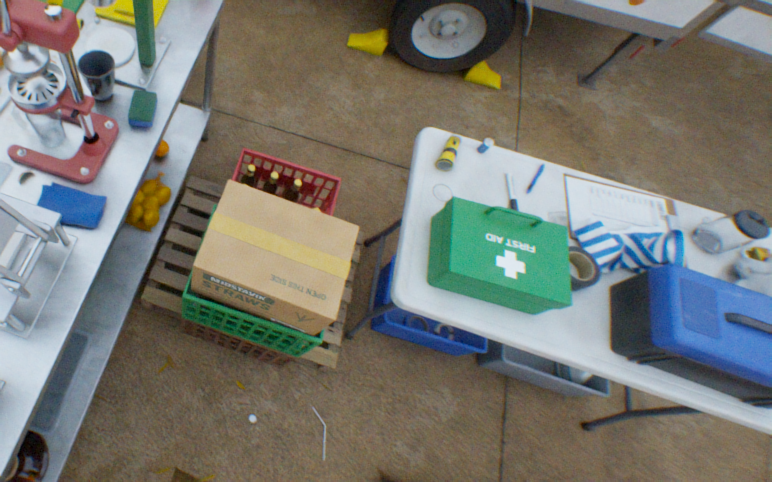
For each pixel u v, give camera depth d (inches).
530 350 47.13
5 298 34.10
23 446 55.73
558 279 44.51
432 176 54.54
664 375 45.78
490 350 71.87
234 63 99.07
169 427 68.09
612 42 107.27
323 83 97.84
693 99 100.83
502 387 72.78
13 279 31.90
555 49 105.42
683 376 45.25
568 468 68.25
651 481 68.02
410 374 72.97
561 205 53.66
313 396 70.89
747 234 47.78
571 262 50.55
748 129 97.90
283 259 43.94
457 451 68.53
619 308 47.18
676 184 90.97
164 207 72.59
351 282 73.91
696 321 40.84
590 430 69.64
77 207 43.01
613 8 83.41
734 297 42.08
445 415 70.60
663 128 96.92
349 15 107.01
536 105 97.99
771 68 106.06
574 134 95.13
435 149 56.23
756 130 97.89
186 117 80.26
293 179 73.65
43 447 57.03
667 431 71.12
